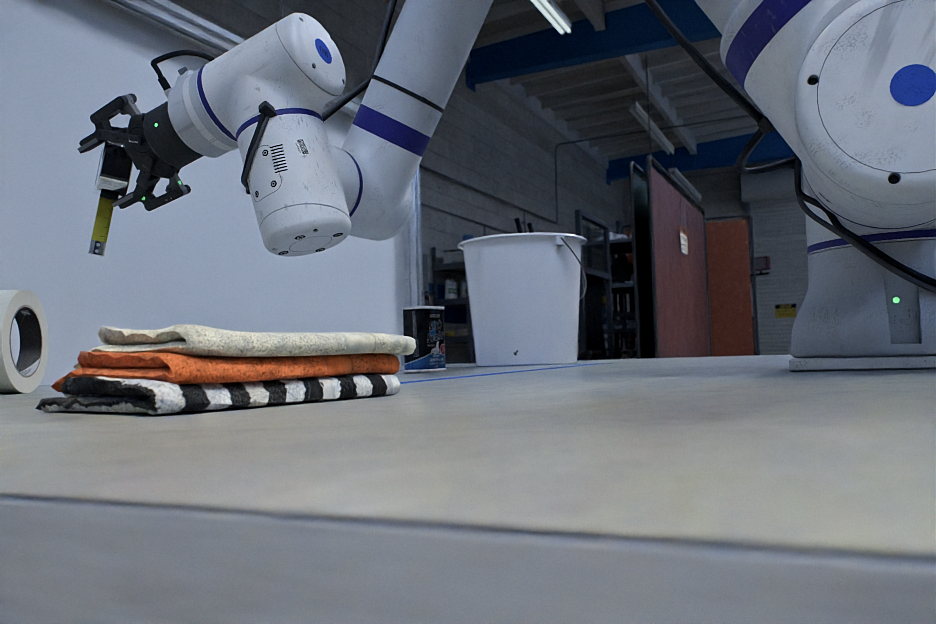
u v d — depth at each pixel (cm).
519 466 18.5
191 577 14.8
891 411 29.5
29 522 16.8
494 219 946.0
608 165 1441.1
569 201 1225.9
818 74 57.7
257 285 168.8
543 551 11.9
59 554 16.4
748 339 663.6
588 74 1023.1
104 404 43.3
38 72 124.0
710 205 1477.6
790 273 1409.2
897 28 55.6
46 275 123.4
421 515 13.2
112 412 45.5
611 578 11.5
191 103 88.4
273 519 14.1
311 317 185.7
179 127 89.9
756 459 18.4
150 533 15.3
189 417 39.1
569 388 55.8
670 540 11.2
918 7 55.1
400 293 224.8
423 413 36.5
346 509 14.0
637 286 437.9
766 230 1428.8
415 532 12.9
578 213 551.5
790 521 11.9
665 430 25.4
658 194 449.9
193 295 151.7
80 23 131.5
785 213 1417.1
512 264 155.9
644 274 459.9
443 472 18.0
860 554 10.2
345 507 14.2
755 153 1333.3
